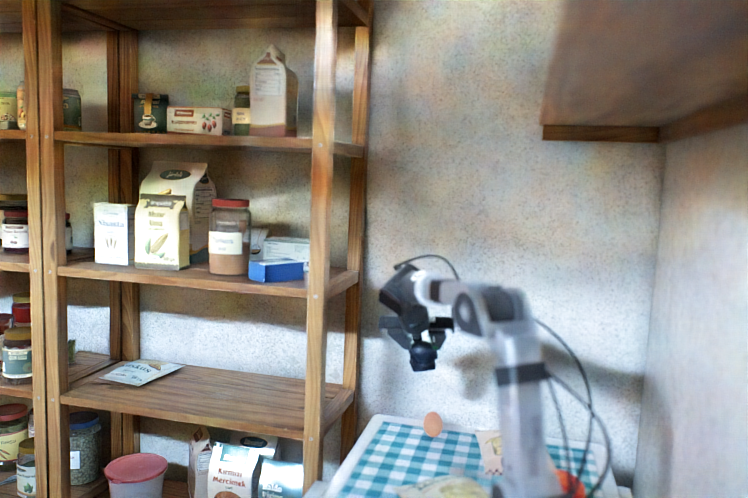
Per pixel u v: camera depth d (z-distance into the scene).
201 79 1.585
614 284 1.393
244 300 1.624
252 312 1.622
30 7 1.325
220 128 1.417
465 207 1.456
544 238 1.419
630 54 0.594
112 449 1.734
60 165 1.374
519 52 1.388
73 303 1.757
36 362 1.425
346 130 1.506
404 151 1.477
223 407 1.389
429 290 0.981
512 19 1.384
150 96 1.560
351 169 1.475
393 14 1.447
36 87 1.344
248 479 1.475
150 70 1.618
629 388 1.410
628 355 1.402
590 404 0.907
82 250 1.652
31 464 1.613
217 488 1.499
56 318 1.398
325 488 1.184
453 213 1.464
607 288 1.398
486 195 1.441
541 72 1.381
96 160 1.687
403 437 1.385
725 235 0.904
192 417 1.341
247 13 1.382
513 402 0.800
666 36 0.516
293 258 1.441
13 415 1.730
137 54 1.611
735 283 0.848
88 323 1.752
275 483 1.421
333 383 1.577
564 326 1.430
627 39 0.533
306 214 1.555
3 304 1.818
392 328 1.210
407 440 1.370
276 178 1.564
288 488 1.410
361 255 1.502
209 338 1.662
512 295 0.872
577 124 1.340
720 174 0.948
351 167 1.474
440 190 1.466
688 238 1.105
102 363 1.659
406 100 1.462
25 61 1.343
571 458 1.315
